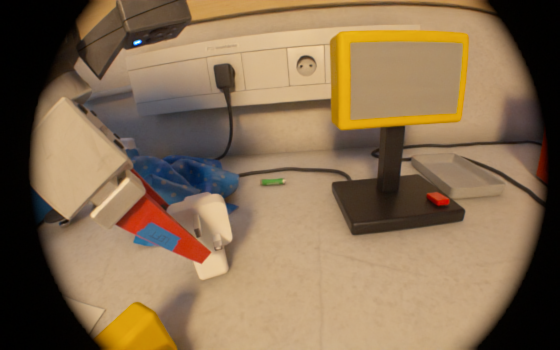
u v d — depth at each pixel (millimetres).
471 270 183
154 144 573
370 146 544
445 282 177
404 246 225
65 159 84
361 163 446
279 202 330
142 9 116
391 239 237
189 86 452
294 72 431
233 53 424
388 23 442
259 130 544
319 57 419
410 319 153
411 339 138
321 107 516
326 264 214
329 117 524
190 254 149
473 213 260
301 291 188
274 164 482
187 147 571
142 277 210
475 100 486
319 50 414
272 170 437
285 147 557
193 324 163
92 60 112
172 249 137
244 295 188
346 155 497
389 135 267
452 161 404
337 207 305
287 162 487
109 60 121
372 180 333
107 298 184
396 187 294
